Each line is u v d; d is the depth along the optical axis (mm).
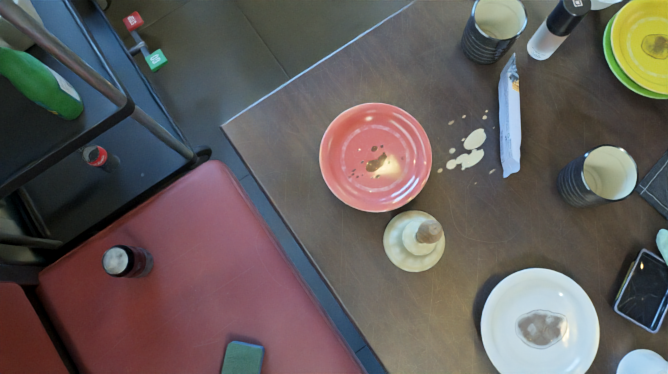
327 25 1500
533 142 658
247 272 901
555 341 588
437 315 613
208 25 1501
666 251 597
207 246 911
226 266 903
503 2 623
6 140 867
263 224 940
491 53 628
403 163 632
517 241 631
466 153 655
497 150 655
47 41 627
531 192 644
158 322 883
